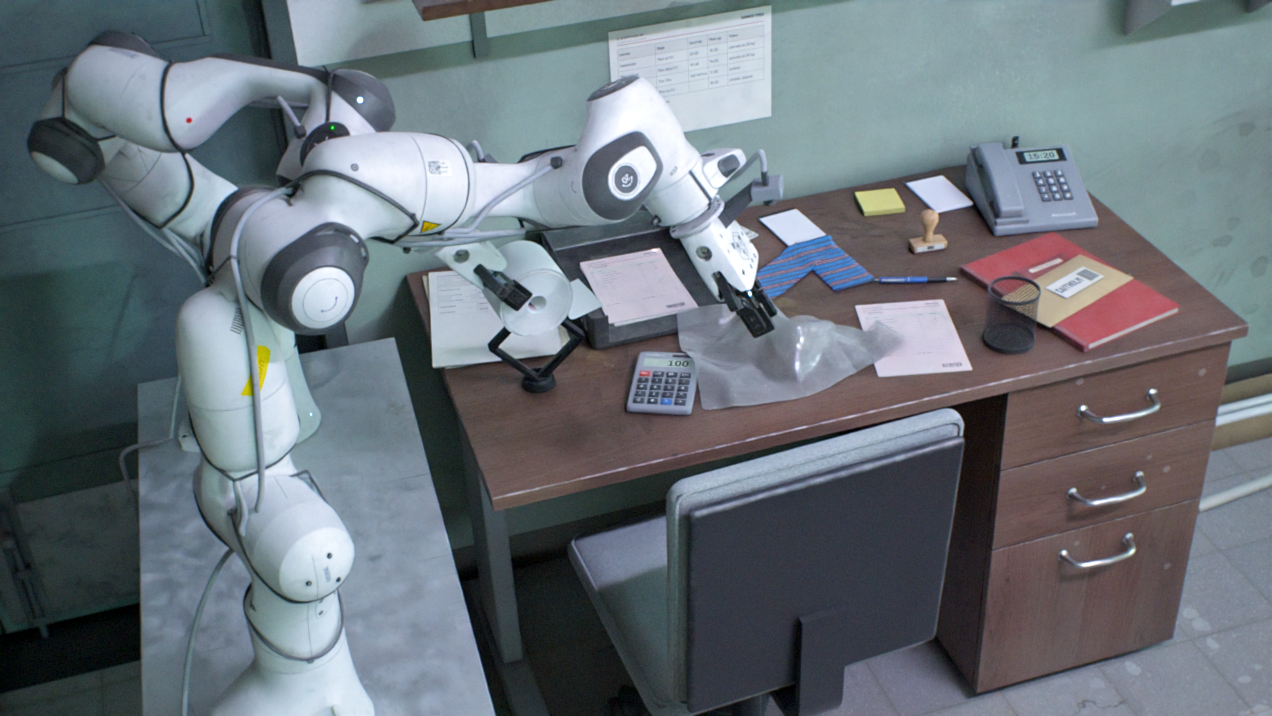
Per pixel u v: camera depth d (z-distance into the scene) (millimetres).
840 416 2403
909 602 2289
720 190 2930
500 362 2571
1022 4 2910
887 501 2135
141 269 2779
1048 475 2630
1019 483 2620
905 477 2118
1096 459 2644
